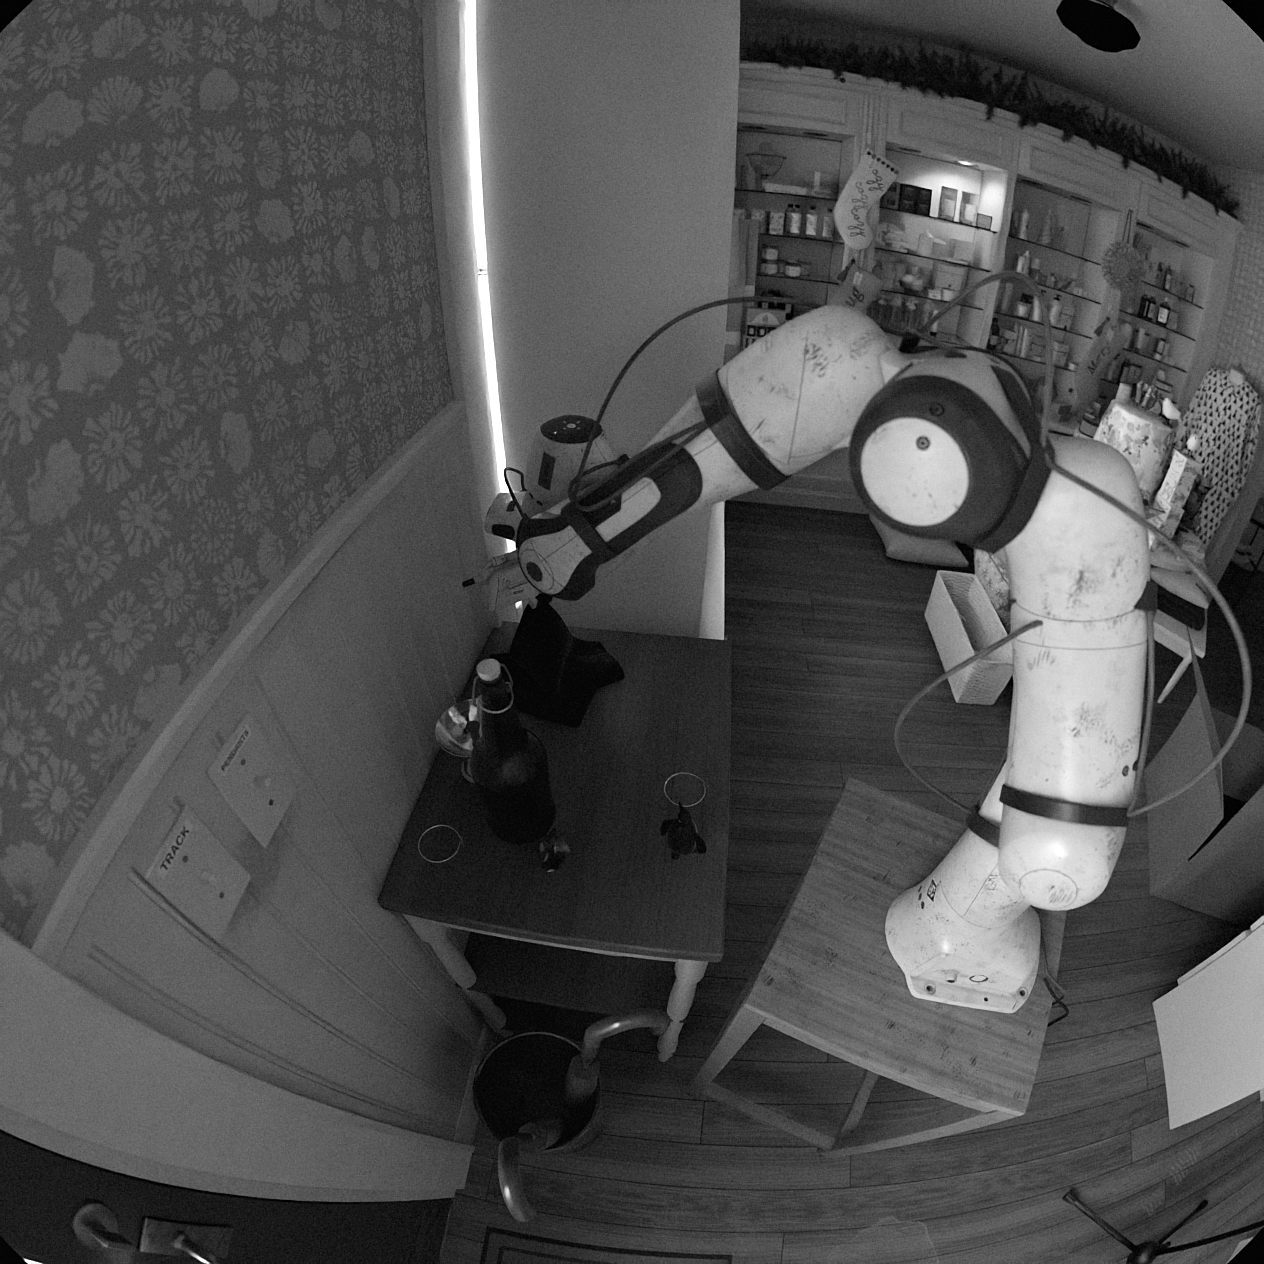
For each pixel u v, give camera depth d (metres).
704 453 0.468
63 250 0.203
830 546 2.950
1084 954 1.315
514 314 0.847
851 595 2.633
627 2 0.521
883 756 1.934
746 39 2.109
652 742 0.904
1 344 0.183
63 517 0.258
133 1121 0.243
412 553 0.759
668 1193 0.975
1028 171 2.017
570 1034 1.153
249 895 0.451
